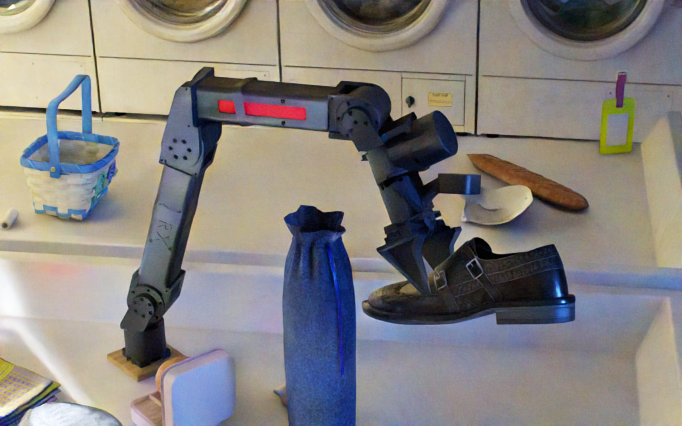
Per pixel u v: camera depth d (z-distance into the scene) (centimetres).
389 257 166.1
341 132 169.6
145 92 473.6
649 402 181.2
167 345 199.8
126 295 208.7
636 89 434.4
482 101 447.6
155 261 186.8
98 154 254.1
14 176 264.2
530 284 159.6
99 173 241.7
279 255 211.9
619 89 263.1
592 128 443.2
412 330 201.4
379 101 168.9
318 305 162.4
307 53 453.7
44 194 241.5
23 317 210.9
